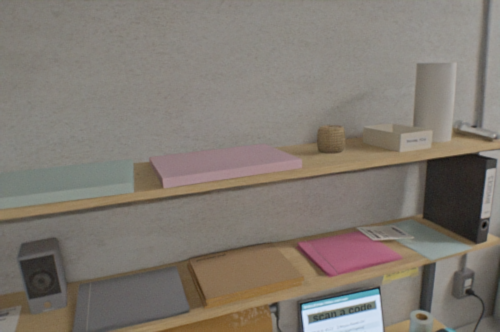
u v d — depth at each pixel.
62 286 0.932
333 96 1.209
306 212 1.280
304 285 1.003
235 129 1.129
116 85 0.995
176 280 1.030
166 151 1.078
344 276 1.038
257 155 0.973
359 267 1.067
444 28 1.286
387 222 1.371
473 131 1.168
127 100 1.013
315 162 0.966
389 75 1.258
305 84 1.168
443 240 1.214
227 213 1.185
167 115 1.055
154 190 0.799
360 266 1.071
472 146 1.065
